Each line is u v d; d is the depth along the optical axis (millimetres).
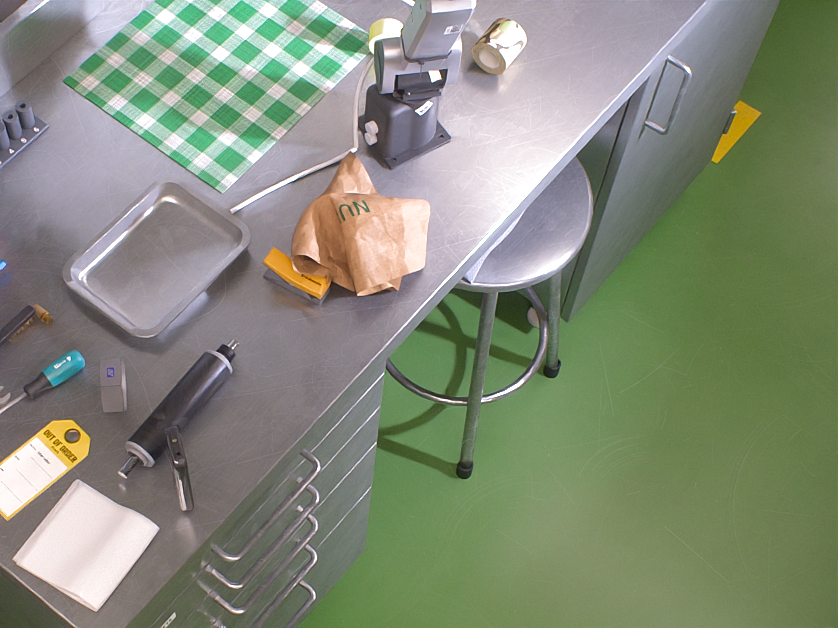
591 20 1940
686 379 2693
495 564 2523
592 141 2212
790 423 2653
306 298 1738
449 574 2514
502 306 2764
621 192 2332
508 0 1956
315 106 1874
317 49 1914
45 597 1565
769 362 2711
